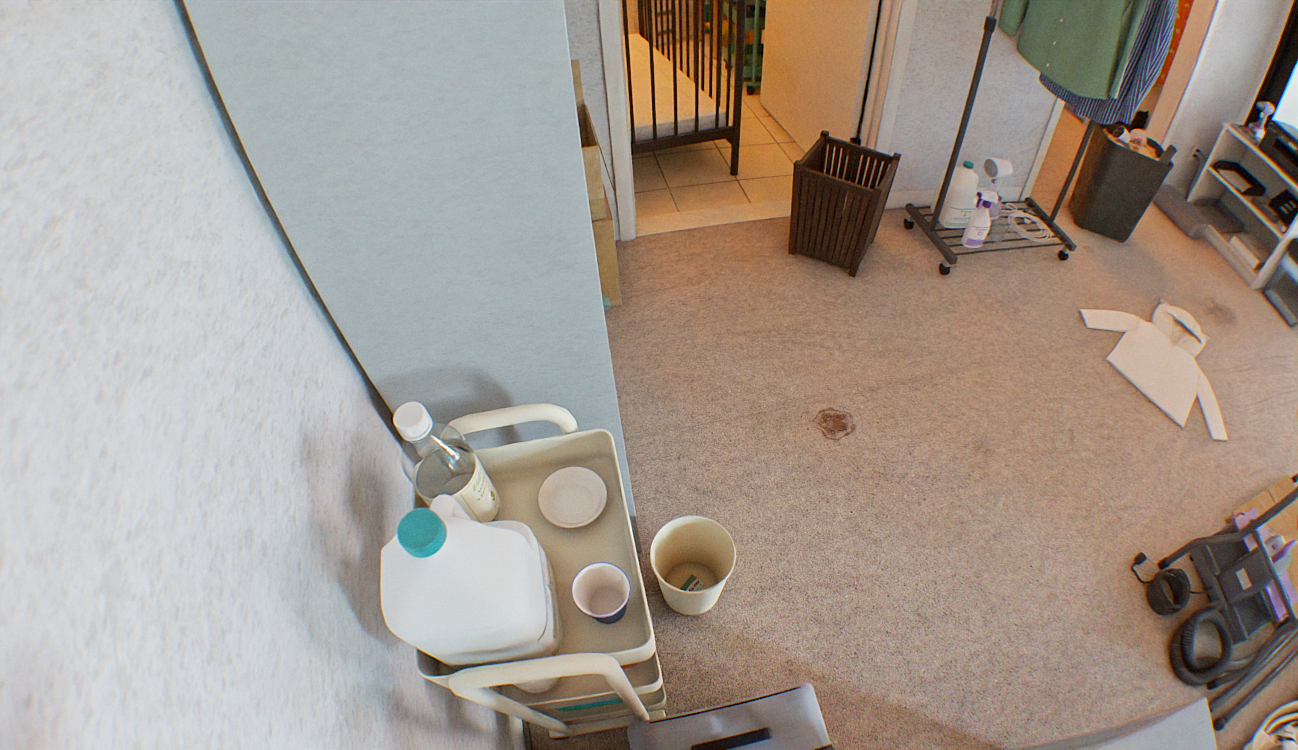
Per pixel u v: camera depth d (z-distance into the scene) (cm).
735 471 154.4
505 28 43.9
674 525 121.3
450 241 60.7
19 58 16.5
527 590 50.6
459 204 57.4
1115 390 165.3
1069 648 115.3
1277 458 140.3
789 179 242.5
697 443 160.3
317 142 47.2
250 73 39.4
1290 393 158.5
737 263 207.0
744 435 161.4
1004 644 118.8
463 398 81.9
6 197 17.8
